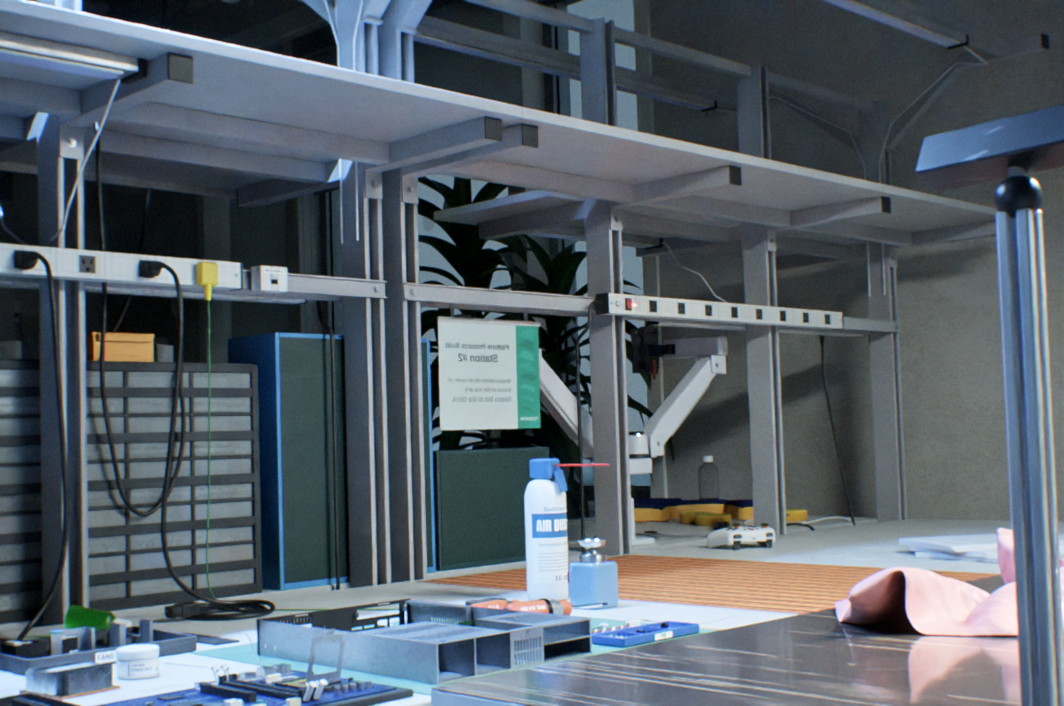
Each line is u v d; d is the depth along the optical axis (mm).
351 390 2453
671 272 4690
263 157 2424
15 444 2036
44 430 2045
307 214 6408
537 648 1491
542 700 1062
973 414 3884
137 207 7378
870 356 3758
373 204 2478
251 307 6765
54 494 2018
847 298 4187
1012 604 1353
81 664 1443
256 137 2191
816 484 4257
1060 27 3719
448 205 4577
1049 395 802
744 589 2155
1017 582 797
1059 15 3721
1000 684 1071
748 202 3125
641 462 3150
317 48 6256
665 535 3265
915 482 4011
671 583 2275
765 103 3359
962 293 3914
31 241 7307
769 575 2354
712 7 4580
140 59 1824
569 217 2992
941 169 837
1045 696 784
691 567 2537
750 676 1139
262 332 6692
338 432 2462
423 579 2473
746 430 4452
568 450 4031
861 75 4164
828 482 4225
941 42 3270
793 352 4326
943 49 3968
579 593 1974
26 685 1415
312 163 2500
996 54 3483
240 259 6844
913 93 4036
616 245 2941
